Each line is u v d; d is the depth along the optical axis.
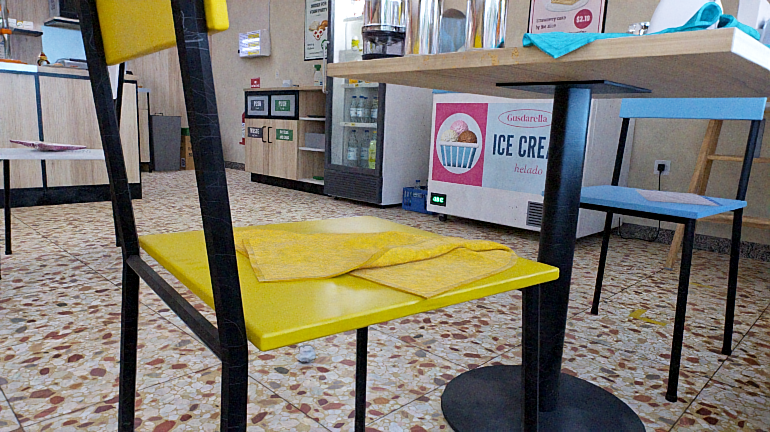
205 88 0.351
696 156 2.917
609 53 0.634
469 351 1.469
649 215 1.261
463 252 0.645
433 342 1.520
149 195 4.067
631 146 3.116
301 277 0.540
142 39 0.483
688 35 0.571
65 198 3.517
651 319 1.791
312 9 5.102
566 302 1.084
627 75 0.800
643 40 0.605
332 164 4.140
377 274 0.563
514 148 2.963
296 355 1.397
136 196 3.850
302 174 4.669
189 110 0.354
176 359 1.344
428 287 0.525
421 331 1.598
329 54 4.030
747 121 2.736
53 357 1.325
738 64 0.634
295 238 0.680
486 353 1.461
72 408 1.101
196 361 1.337
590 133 2.670
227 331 0.394
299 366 1.335
